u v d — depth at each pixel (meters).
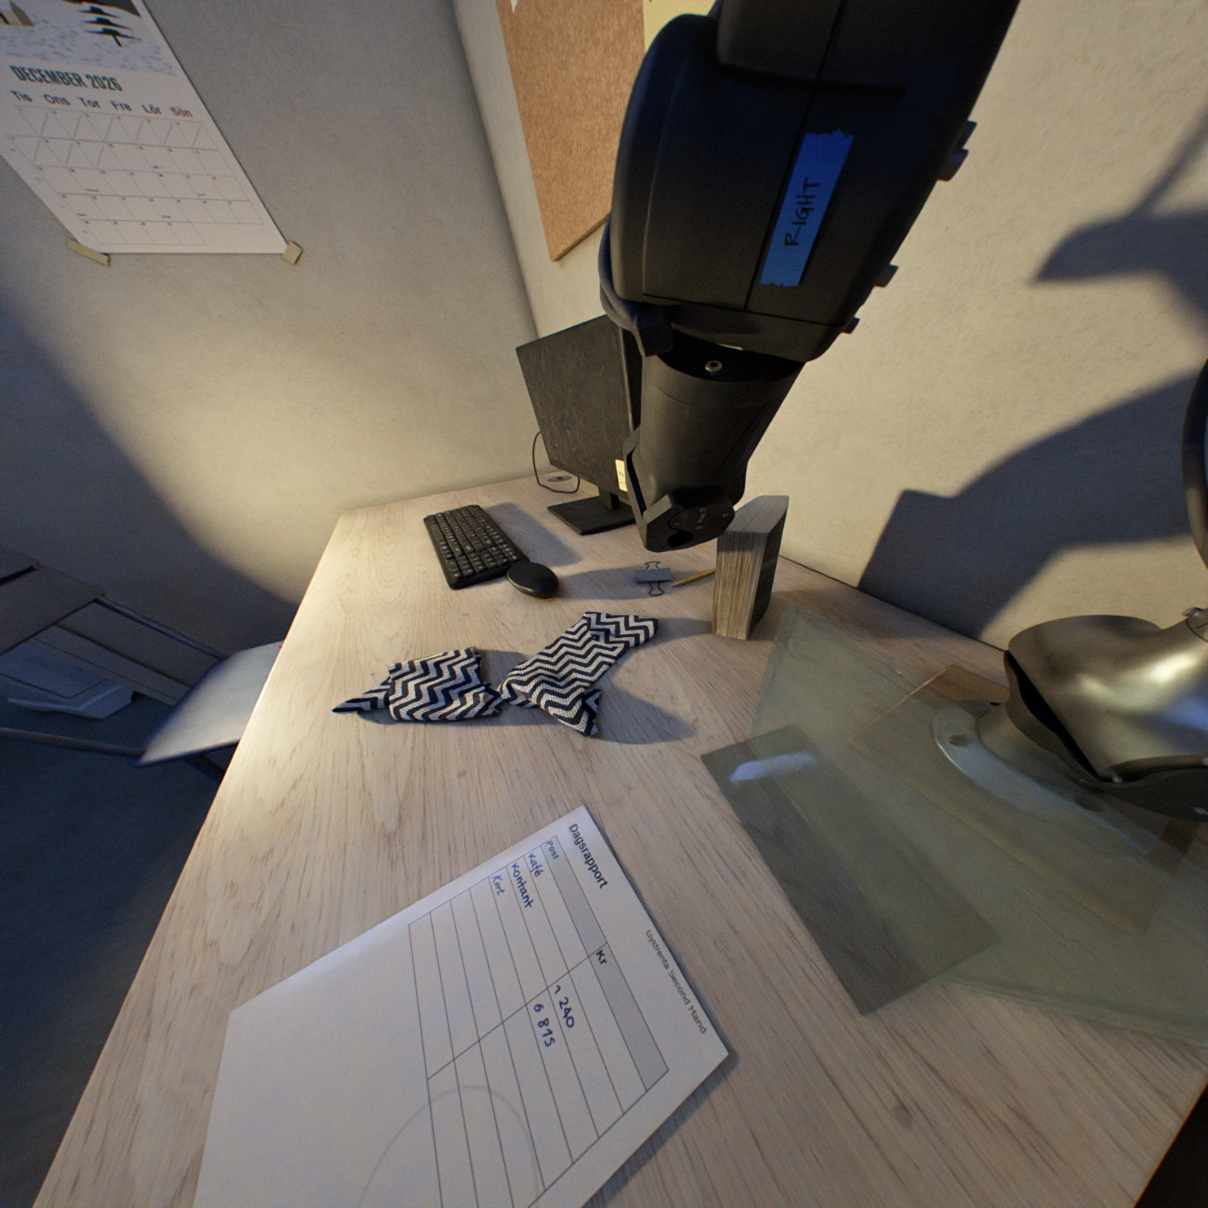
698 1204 0.136
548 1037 0.173
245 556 1.003
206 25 0.542
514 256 0.844
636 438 0.237
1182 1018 0.162
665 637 0.421
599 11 0.385
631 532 0.699
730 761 0.284
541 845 0.244
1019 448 0.282
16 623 0.587
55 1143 0.523
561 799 0.270
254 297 0.723
